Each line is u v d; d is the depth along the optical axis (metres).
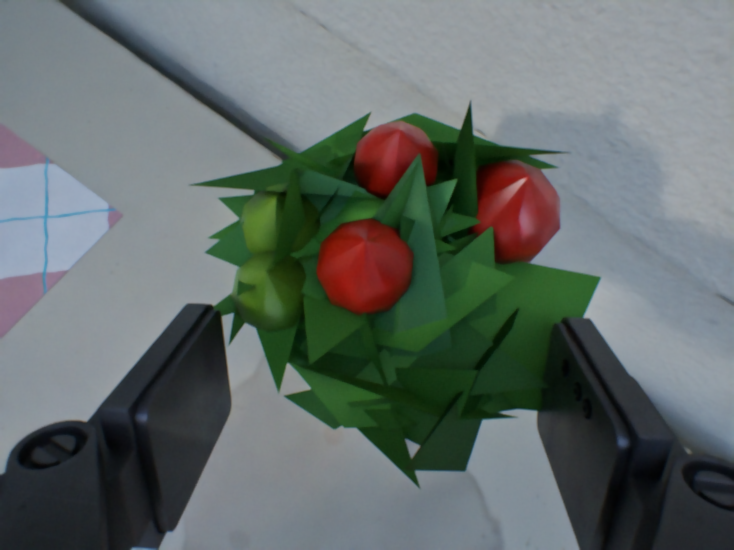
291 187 0.100
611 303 0.283
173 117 0.339
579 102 0.186
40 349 0.286
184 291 0.305
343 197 0.122
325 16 0.231
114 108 0.336
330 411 0.112
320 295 0.115
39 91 0.334
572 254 0.270
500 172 0.120
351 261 0.101
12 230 0.304
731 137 0.162
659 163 0.186
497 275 0.118
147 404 0.084
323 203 0.123
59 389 0.281
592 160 0.203
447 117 0.246
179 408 0.095
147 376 0.088
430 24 0.199
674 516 0.065
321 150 0.140
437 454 0.101
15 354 0.284
